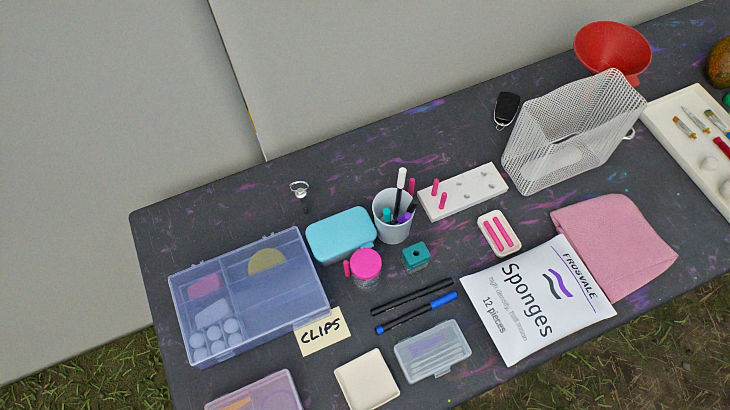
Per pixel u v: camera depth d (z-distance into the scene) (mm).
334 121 908
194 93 714
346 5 698
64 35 564
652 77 896
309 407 651
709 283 1478
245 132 831
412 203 662
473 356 677
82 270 966
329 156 830
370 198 792
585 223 742
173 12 597
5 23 527
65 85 618
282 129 865
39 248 858
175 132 762
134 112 697
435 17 792
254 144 867
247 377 669
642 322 1428
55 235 847
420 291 710
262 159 912
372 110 929
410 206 672
